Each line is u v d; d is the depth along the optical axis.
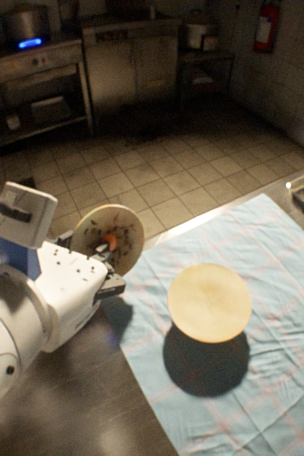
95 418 0.271
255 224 0.466
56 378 0.299
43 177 1.787
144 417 0.275
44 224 0.164
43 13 1.409
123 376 0.305
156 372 0.309
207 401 0.286
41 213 0.158
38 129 1.859
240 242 0.440
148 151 1.988
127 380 0.302
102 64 1.754
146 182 1.759
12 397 0.278
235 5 2.031
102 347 0.328
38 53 1.467
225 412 0.277
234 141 2.115
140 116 2.347
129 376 0.306
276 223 0.469
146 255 0.420
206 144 2.069
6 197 0.159
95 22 1.612
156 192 1.699
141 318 0.355
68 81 2.215
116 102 2.038
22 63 1.457
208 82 2.547
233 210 0.486
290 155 2.026
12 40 1.432
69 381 0.298
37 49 1.420
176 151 1.994
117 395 0.290
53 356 0.316
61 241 0.301
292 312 0.359
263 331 0.342
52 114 2.008
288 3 1.611
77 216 1.559
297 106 2.000
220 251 0.428
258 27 1.796
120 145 2.036
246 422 0.269
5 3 1.487
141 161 1.906
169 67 2.040
